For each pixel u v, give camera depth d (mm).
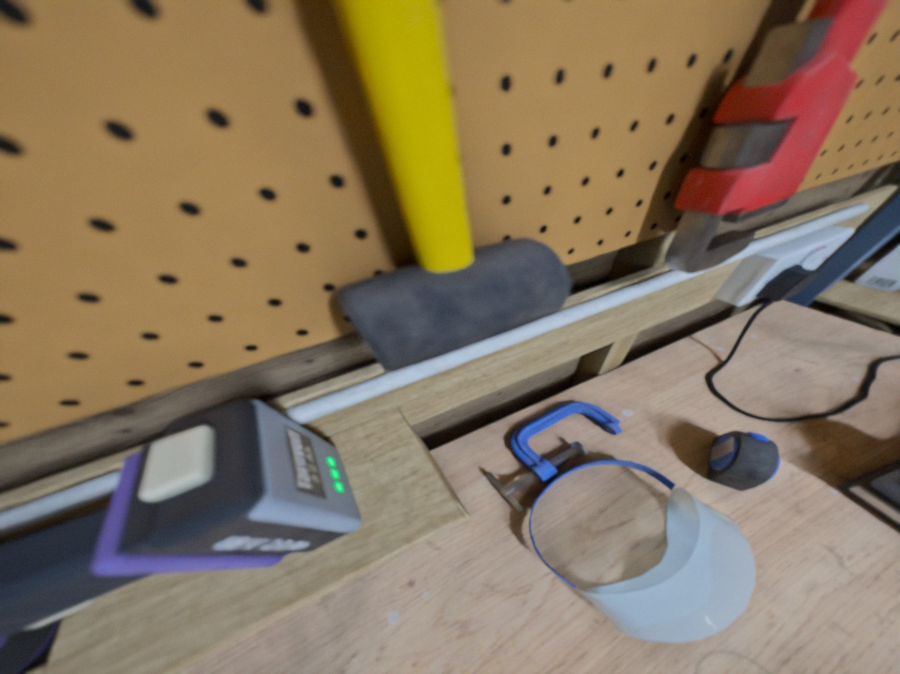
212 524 108
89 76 76
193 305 127
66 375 126
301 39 86
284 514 126
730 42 143
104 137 84
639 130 157
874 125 250
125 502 126
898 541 286
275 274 132
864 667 231
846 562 278
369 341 118
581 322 306
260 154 101
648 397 440
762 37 148
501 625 269
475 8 97
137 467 133
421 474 226
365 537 197
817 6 127
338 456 221
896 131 273
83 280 105
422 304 120
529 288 134
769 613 258
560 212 175
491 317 132
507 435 415
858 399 399
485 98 117
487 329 137
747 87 143
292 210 117
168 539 105
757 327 531
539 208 166
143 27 74
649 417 415
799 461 351
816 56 132
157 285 116
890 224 467
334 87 97
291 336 159
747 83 143
